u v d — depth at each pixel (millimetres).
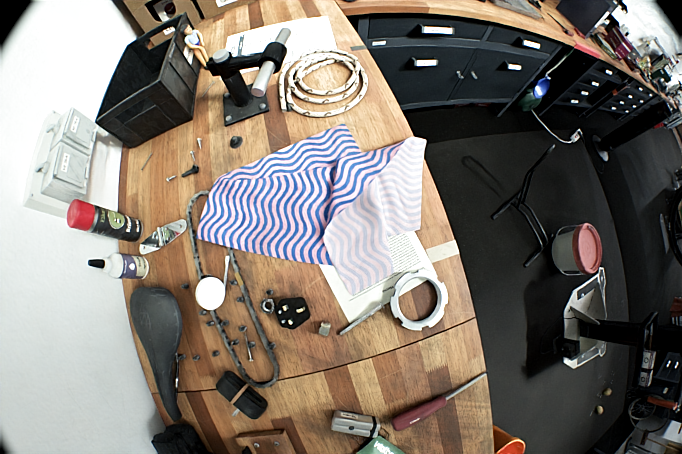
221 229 379
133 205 398
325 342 368
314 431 344
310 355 364
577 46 555
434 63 783
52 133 186
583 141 1385
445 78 933
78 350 223
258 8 490
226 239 379
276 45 289
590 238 1011
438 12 520
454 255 388
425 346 367
